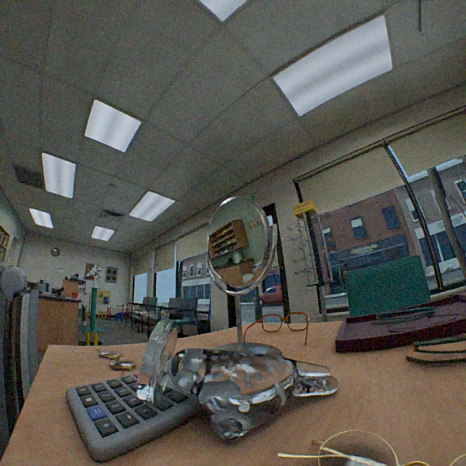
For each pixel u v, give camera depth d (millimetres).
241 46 976
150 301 4212
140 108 1434
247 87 1341
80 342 1970
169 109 1505
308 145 2031
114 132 1628
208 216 3402
